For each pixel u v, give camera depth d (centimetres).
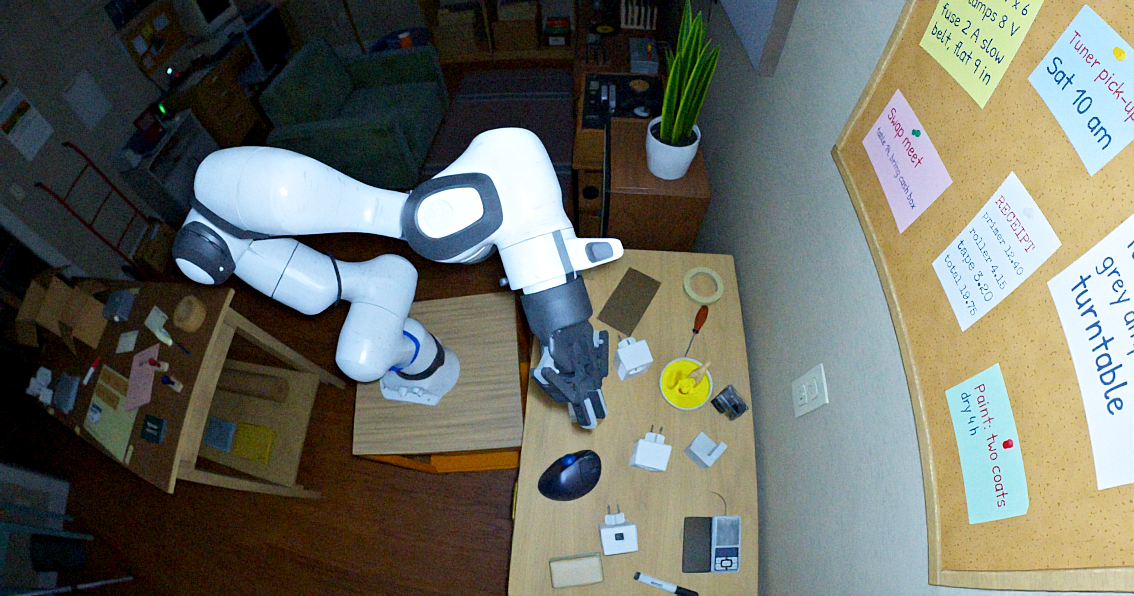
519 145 41.0
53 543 89.4
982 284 27.2
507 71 292.5
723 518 72.2
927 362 34.9
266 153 39.0
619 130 124.9
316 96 186.3
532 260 41.5
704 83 91.2
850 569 42.2
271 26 231.6
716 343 92.9
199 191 37.8
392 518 144.5
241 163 37.6
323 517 143.1
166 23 191.9
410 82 224.2
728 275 102.0
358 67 213.0
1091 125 13.2
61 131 127.4
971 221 28.5
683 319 96.3
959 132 29.2
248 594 121.4
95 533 118.6
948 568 24.7
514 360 102.4
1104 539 9.6
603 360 49.2
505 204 41.1
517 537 73.5
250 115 262.7
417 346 78.9
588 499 77.1
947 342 32.1
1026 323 21.8
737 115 104.6
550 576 69.5
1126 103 9.7
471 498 149.3
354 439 92.3
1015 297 23.3
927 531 29.1
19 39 75.2
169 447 75.7
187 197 223.2
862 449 46.3
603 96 148.7
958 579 22.5
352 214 48.5
